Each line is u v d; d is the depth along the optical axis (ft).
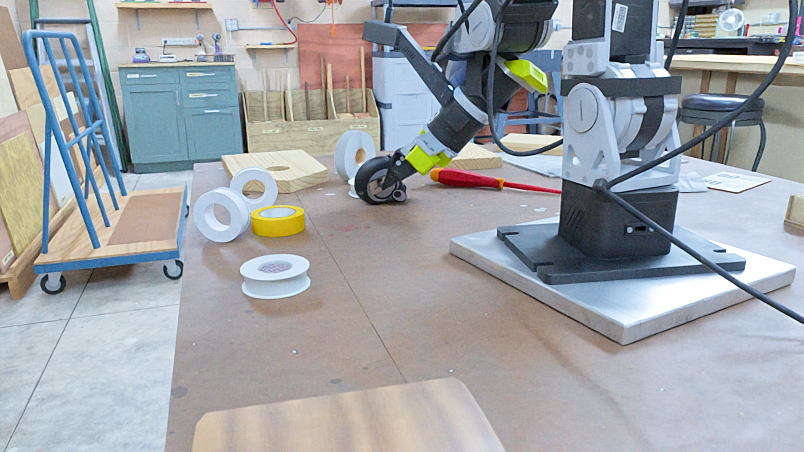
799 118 10.074
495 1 1.895
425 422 0.750
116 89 16.523
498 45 1.989
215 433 0.734
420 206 2.421
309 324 1.422
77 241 8.759
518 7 1.885
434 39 18.820
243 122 17.845
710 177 2.833
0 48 12.568
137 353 6.756
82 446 5.207
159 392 6.000
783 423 1.042
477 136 19.983
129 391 6.022
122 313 7.758
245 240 2.027
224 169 3.133
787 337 1.340
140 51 15.868
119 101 16.635
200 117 15.866
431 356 1.274
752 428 1.030
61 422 5.540
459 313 1.472
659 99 1.530
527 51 2.067
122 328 7.351
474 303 1.527
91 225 8.336
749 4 19.325
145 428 5.442
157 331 7.266
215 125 16.044
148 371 6.385
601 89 1.529
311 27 17.565
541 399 1.118
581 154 1.618
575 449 0.981
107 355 6.719
